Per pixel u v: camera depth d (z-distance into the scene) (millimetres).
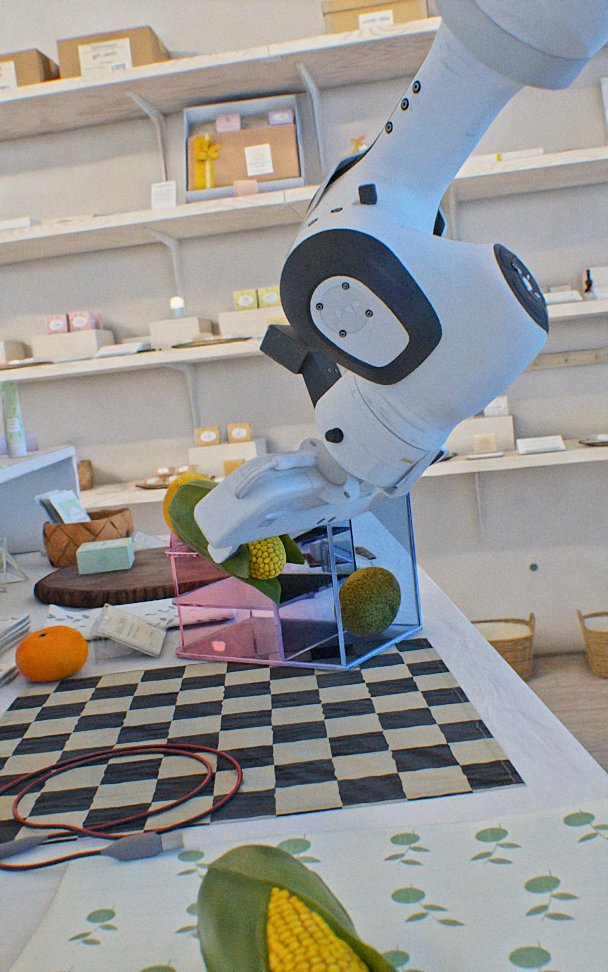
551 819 574
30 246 3129
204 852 581
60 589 1354
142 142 3312
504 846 549
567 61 570
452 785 639
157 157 3312
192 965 466
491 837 560
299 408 3352
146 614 1213
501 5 544
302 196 2847
